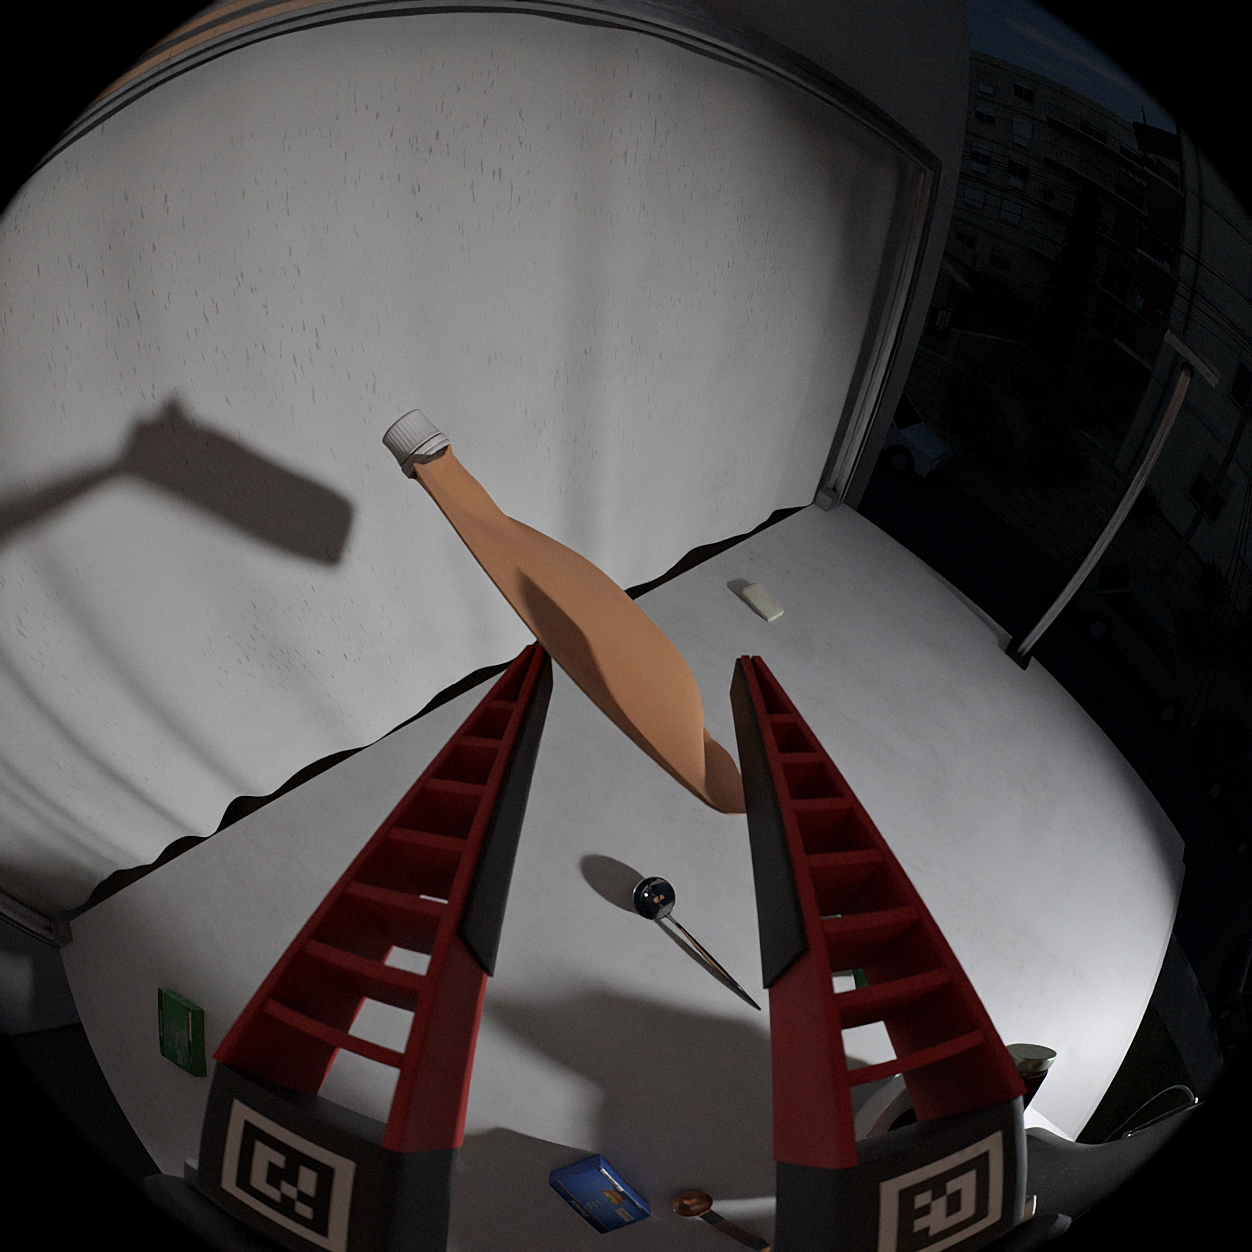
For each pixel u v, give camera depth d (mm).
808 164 395
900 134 343
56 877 239
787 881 53
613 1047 375
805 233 485
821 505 999
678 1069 359
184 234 132
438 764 68
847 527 969
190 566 304
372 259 258
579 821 550
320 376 292
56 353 100
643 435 592
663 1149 287
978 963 408
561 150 272
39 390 101
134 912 333
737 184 375
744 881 509
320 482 347
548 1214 210
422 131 195
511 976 421
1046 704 688
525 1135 290
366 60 111
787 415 748
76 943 232
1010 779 590
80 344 118
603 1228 185
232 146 105
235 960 355
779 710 86
